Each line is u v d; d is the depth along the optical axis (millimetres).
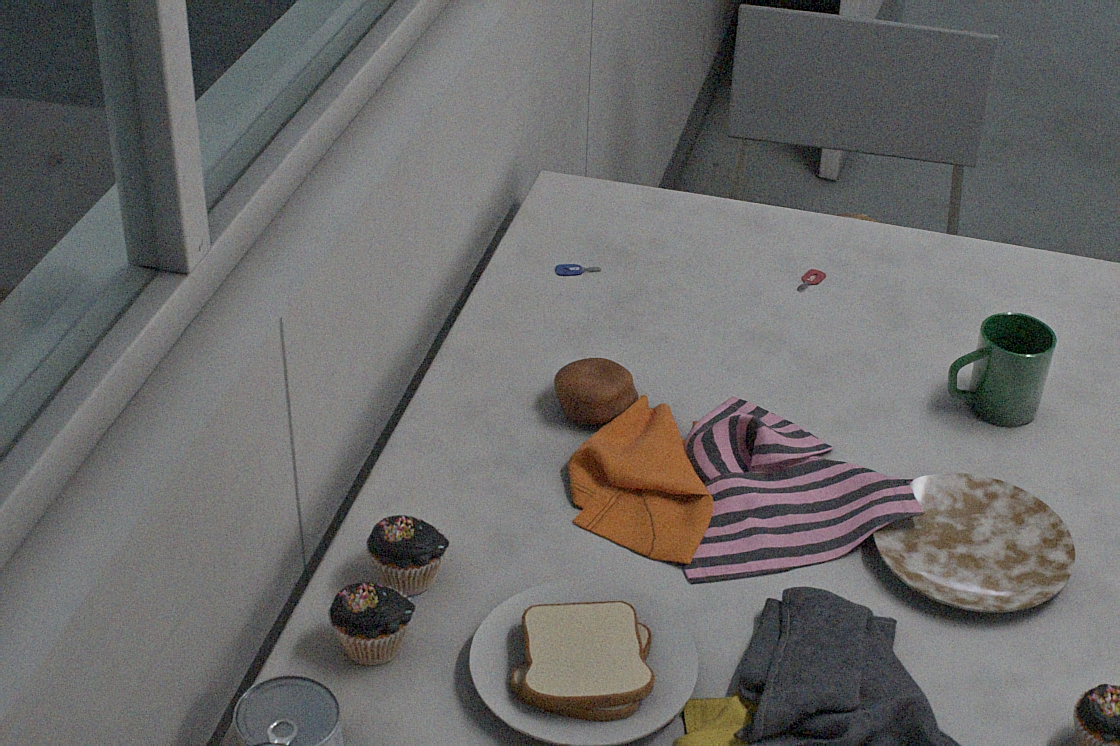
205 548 1286
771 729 1291
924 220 3488
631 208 2017
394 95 1707
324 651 1391
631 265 1909
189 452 1223
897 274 1911
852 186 3599
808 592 1415
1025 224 3491
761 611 1447
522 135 2092
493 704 1324
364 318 1588
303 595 1447
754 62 2466
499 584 1467
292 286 1404
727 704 1339
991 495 1565
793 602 1413
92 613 1100
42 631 1056
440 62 1776
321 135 1576
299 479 1482
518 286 1866
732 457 1602
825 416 1683
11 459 1132
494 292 1855
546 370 1735
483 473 1593
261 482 1387
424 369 1834
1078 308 1865
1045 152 3771
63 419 1171
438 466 1600
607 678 1333
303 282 1409
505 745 1312
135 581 1163
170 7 1204
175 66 1233
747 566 1490
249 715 1277
